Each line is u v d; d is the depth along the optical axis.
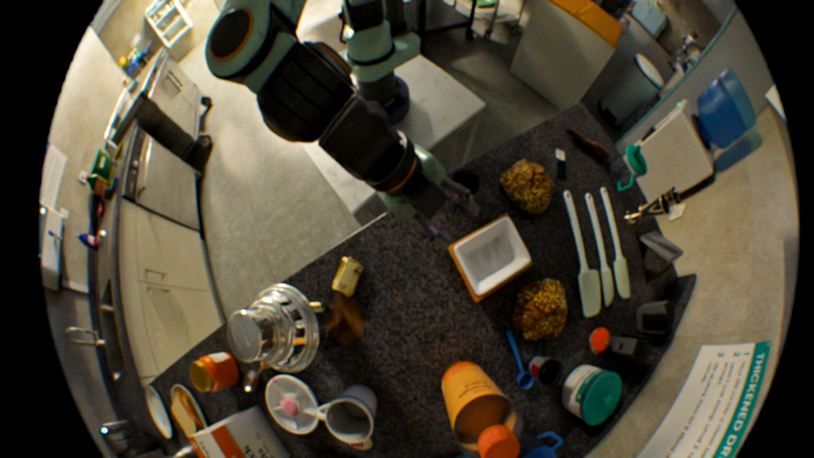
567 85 1.377
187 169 1.253
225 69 0.078
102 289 0.344
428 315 0.394
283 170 1.456
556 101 1.570
